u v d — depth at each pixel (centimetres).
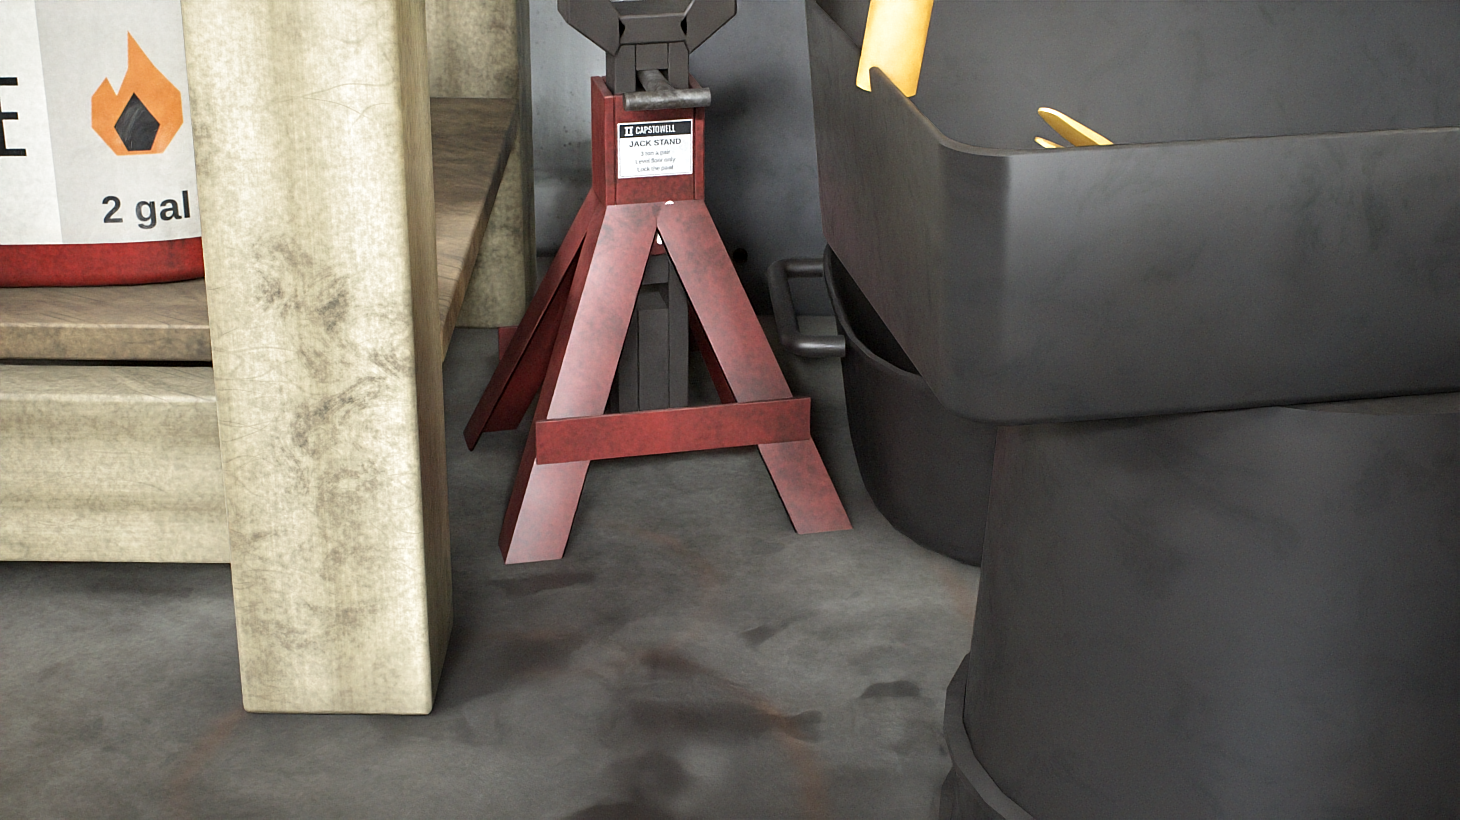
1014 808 90.2
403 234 97.9
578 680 110.8
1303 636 80.9
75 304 111.8
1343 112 96.6
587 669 111.8
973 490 118.6
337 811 100.5
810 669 112.0
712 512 127.5
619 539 124.4
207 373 109.3
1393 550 79.6
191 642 113.8
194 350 110.0
